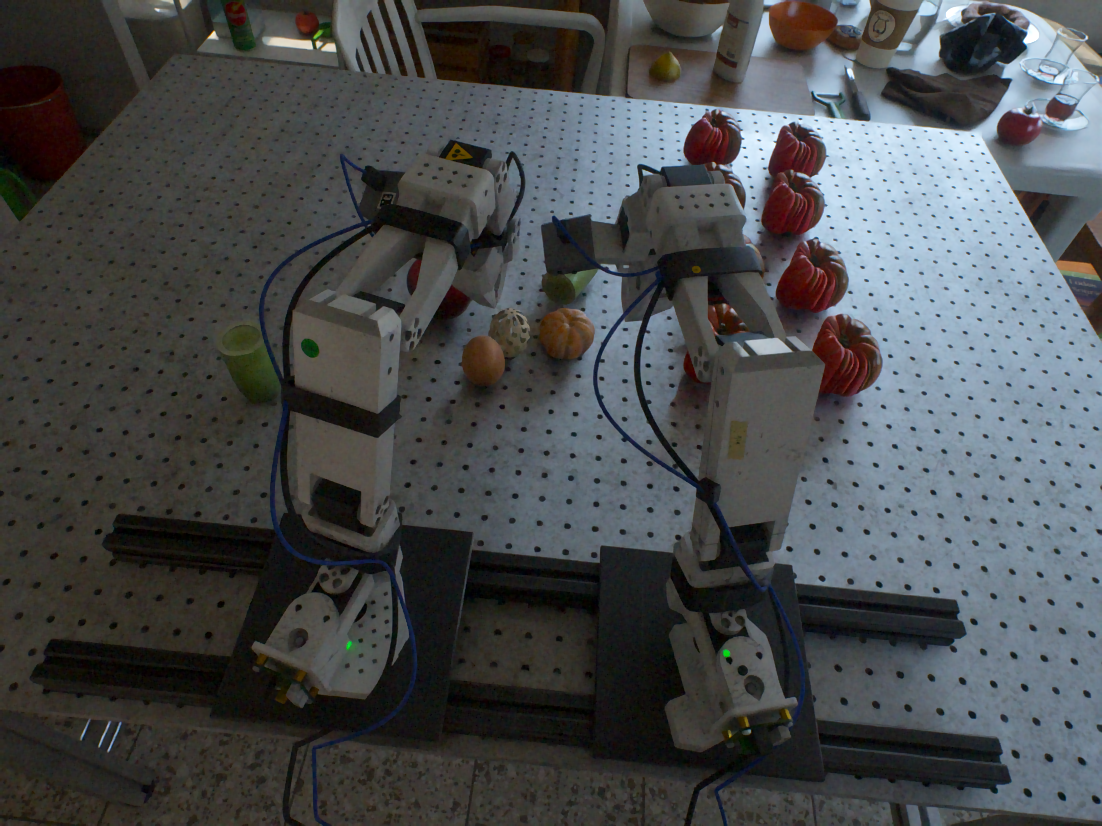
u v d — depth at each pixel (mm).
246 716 459
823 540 608
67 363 683
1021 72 1385
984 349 772
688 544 435
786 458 380
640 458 652
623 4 1475
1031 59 1426
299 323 355
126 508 588
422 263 397
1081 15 2129
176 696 473
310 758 1180
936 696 529
